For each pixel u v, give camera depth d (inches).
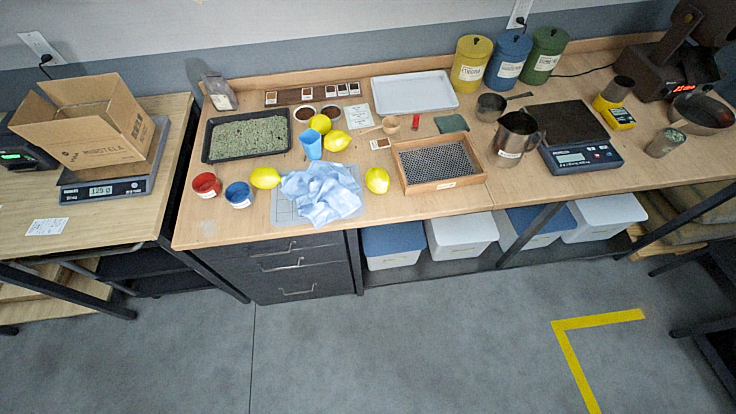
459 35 48.73
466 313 63.31
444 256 61.21
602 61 52.09
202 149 43.32
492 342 60.21
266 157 43.41
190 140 59.77
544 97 47.85
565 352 58.77
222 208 39.07
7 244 36.56
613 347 58.93
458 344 60.25
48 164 41.39
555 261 62.88
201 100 52.68
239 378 58.57
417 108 47.48
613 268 67.15
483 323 62.14
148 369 60.01
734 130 42.73
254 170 38.78
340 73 51.00
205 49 45.58
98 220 37.89
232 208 39.01
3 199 40.22
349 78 52.00
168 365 60.25
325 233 39.67
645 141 42.29
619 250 63.15
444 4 44.50
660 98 45.51
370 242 55.77
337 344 61.10
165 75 48.16
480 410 54.42
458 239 55.41
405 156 42.00
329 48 47.84
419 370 58.12
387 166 41.69
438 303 64.60
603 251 63.17
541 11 47.16
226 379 58.56
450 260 63.40
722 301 62.63
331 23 44.74
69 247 36.43
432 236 60.41
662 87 43.69
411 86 50.37
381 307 64.61
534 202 38.49
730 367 51.59
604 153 39.33
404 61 50.63
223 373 59.13
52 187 40.98
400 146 42.03
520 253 63.63
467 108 47.19
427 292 65.92
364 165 41.94
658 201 64.27
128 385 58.66
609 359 57.88
